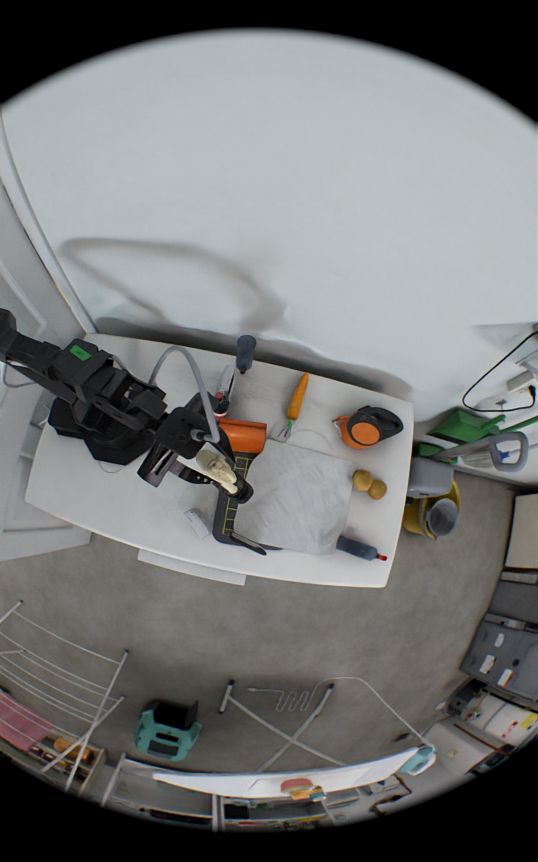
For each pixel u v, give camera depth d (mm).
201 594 1331
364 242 401
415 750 348
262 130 210
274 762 865
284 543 644
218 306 690
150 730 731
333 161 250
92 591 1256
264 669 1213
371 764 337
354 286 521
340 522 665
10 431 640
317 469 702
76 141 184
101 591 1265
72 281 623
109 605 1246
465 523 1556
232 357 766
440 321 530
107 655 1132
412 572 1445
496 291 373
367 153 217
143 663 1150
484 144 97
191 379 737
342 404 757
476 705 760
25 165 192
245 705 1107
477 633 1288
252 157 268
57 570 1259
